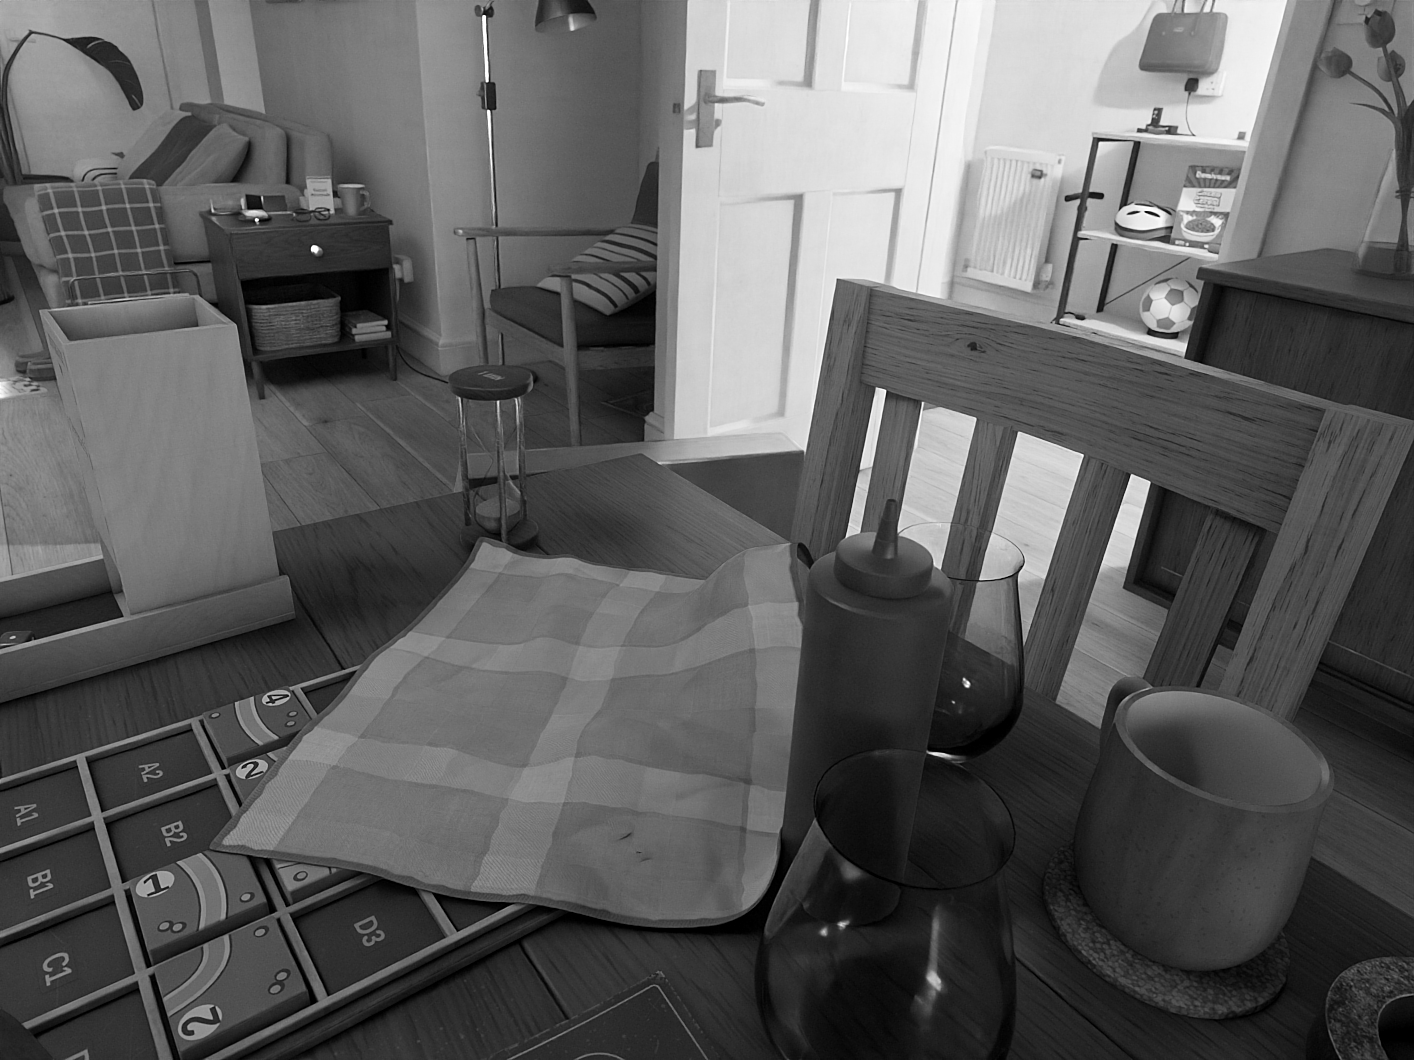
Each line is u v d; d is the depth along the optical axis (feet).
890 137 7.917
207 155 11.385
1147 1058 1.200
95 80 17.596
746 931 1.350
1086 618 6.982
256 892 1.311
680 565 2.317
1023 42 14.198
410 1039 1.183
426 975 1.243
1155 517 5.867
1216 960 1.246
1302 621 1.763
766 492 3.429
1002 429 2.307
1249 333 5.215
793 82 7.127
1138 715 1.364
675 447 3.378
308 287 11.232
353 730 1.643
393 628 2.015
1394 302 4.541
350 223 10.259
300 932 1.294
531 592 2.162
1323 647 1.833
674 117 6.661
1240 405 1.829
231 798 1.497
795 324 8.008
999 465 2.326
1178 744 1.409
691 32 6.384
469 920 1.324
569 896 1.350
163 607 1.868
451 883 1.362
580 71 11.158
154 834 1.443
